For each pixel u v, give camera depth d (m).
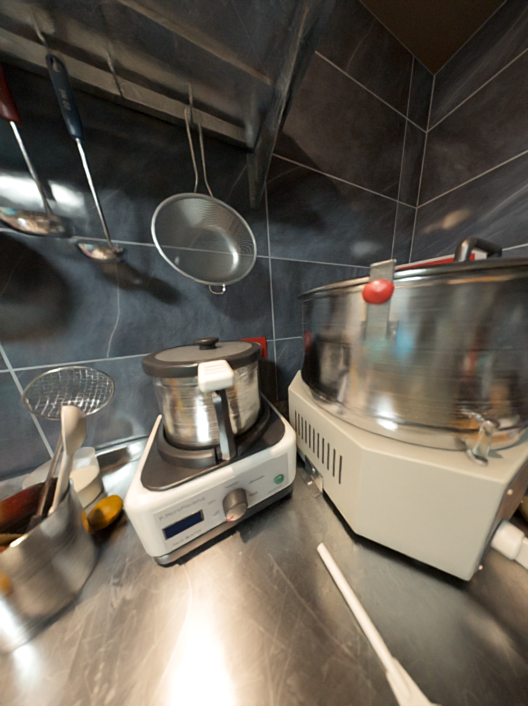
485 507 0.180
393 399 0.214
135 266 0.367
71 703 0.157
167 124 0.343
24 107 0.271
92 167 0.313
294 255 0.517
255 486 0.268
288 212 0.482
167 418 0.251
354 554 0.244
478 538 0.190
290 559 0.242
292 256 0.515
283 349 0.570
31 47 0.233
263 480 0.273
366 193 0.581
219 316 0.462
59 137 0.291
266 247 0.476
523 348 0.169
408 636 0.181
